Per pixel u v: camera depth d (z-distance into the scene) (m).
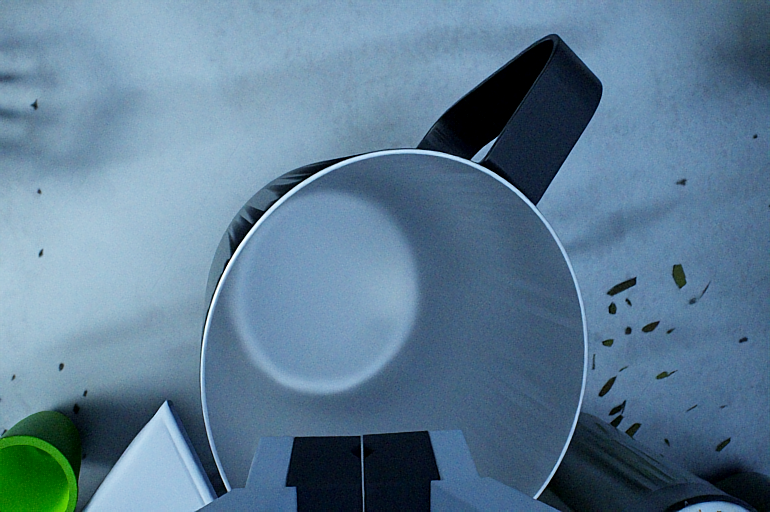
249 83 0.239
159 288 0.233
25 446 0.215
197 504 0.198
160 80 0.229
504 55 0.270
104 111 0.223
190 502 0.197
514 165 0.162
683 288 0.306
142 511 0.191
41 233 0.219
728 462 0.322
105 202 0.225
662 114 0.296
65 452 0.186
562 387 0.165
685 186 0.303
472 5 0.264
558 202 0.282
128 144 0.226
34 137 0.216
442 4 0.260
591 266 0.289
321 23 0.246
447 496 0.077
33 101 0.215
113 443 0.230
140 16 0.225
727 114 0.308
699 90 0.302
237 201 0.240
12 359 0.218
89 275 0.225
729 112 0.309
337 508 0.079
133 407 0.232
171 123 0.231
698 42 0.301
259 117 0.241
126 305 0.229
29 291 0.218
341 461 0.085
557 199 0.281
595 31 0.283
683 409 0.310
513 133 0.161
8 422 0.218
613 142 0.289
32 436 0.177
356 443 0.090
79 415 0.226
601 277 0.291
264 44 0.239
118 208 0.227
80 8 0.218
